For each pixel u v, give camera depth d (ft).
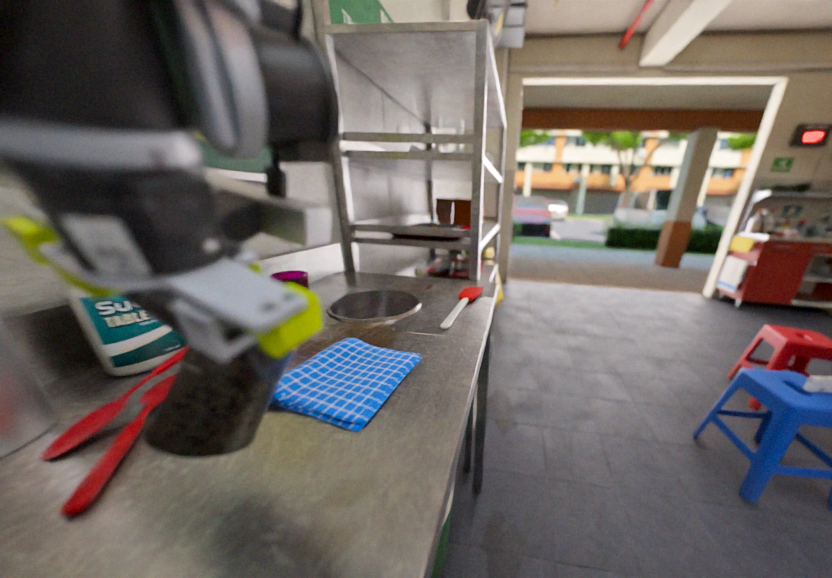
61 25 0.273
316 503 0.722
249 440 0.693
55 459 0.805
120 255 0.387
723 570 2.993
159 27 0.374
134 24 0.313
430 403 1.092
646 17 8.698
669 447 4.507
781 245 10.046
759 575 2.965
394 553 0.628
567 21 9.057
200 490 0.740
